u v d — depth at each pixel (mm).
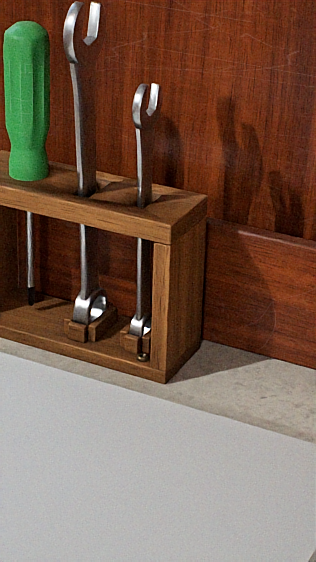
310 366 867
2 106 962
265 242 845
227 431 755
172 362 847
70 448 735
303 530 674
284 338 868
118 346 869
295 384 851
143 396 787
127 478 710
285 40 839
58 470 715
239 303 873
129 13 883
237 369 866
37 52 813
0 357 824
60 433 748
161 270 810
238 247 856
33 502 689
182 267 826
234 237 854
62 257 926
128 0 879
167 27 874
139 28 884
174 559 650
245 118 874
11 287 933
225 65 865
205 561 649
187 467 721
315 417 816
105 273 915
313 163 865
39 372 809
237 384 849
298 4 825
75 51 775
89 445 738
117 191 839
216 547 659
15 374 806
